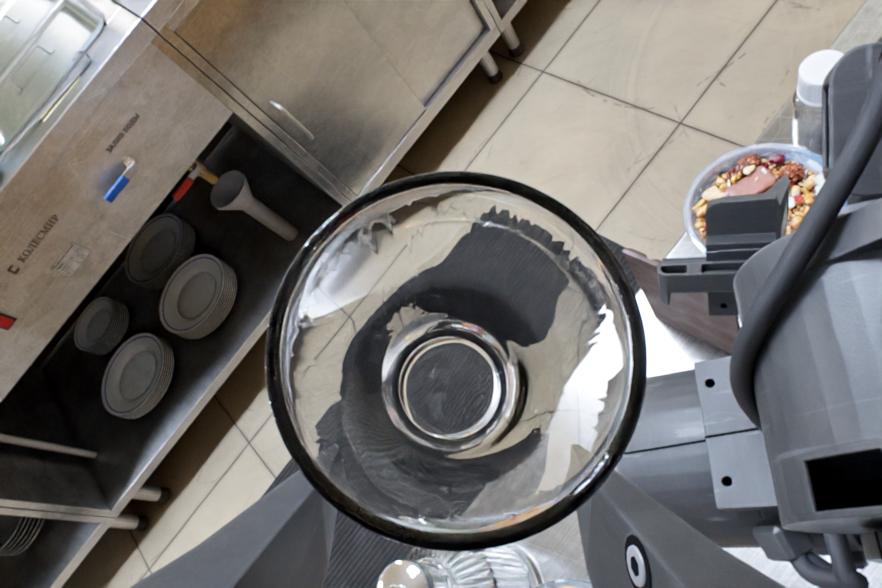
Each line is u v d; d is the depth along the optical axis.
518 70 1.842
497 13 1.673
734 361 0.147
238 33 1.258
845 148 0.127
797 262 0.130
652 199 1.487
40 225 1.190
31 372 1.991
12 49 1.356
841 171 0.126
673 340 0.475
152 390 1.682
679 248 0.500
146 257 1.933
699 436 0.201
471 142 1.818
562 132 1.683
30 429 1.728
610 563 0.099
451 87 1.698
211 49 1.239
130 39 1.128
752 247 0.282
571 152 1.644
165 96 1.221
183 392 1.706
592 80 1.704
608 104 1.649
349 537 1.507
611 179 1.559
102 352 1.898
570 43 1.790
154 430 1.701
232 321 1.725
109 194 1.216
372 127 1.597
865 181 0.199
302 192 1.798
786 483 0.133
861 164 0.125
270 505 0.098
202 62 1.235
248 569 0.081
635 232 1.474
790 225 0.404
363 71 1.495
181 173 1.321
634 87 1.632
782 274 0.132
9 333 1.253
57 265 1.247
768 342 0.141
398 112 1.627
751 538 0.200
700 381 0.199
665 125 1.547
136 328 1.909
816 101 0.427
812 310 0.131
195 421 1.896
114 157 1.216
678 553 0.084
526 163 1.698
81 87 1.123
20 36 1.364
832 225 0.131
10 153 1.153
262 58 1.316
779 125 0.502
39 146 1.119
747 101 1.472
